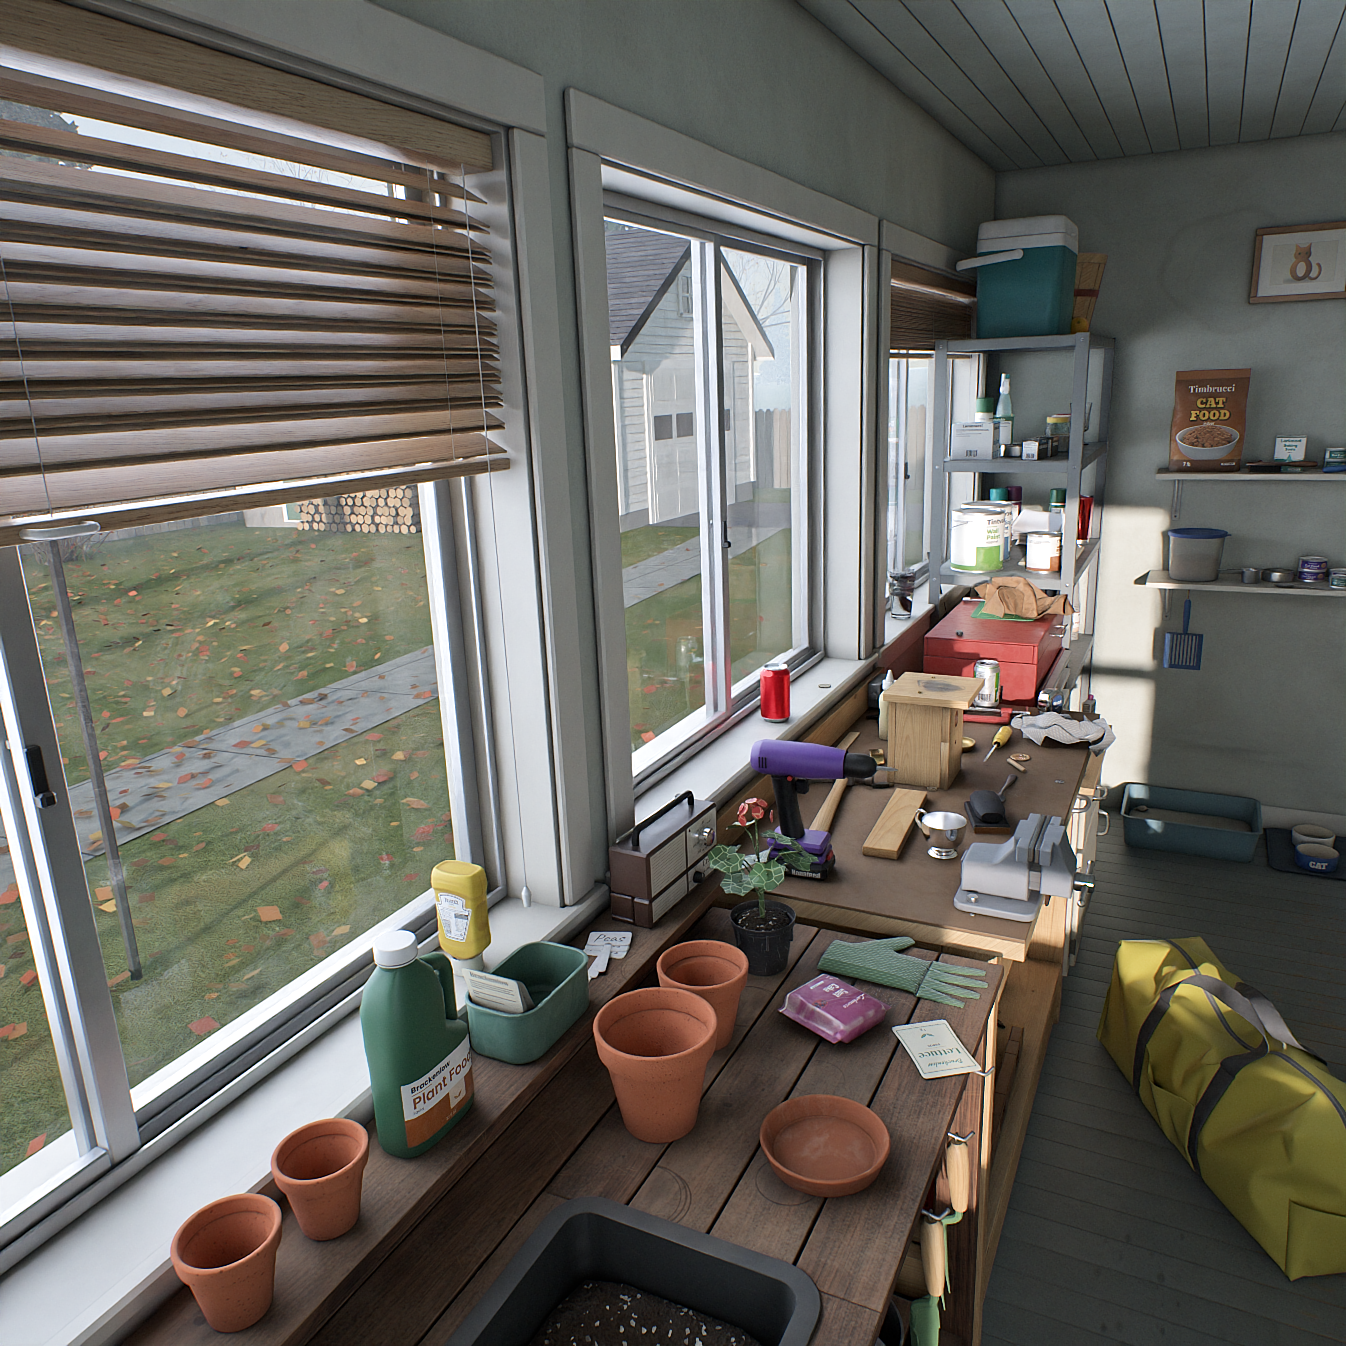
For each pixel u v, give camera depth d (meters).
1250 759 3.990
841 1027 1.412
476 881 1.322
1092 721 2.613
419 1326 1.018
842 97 2.313
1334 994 2.955
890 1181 1.178
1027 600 3.047
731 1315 1.086
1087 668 4.152
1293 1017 2.860
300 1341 0.911
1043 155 3.589
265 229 0.997
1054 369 3.948
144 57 0.856
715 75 1.749
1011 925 1.670
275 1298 0.936
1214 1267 2.081
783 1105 1.266
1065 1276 2.074
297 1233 1.008
